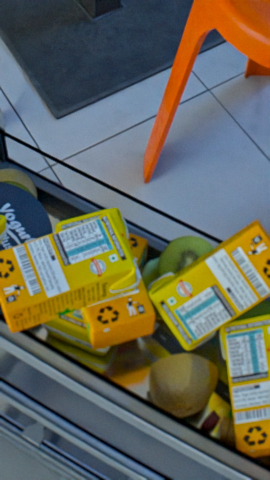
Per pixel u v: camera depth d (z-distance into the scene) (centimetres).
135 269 57.2
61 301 57.0
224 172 129.0
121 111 139.0
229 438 57.9
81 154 133.2
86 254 58.1
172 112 113.2
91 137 135.5
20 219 67.8
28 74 145.1
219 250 59.0
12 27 153.5
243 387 56.0
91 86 142.3
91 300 58.7
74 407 80.6
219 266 58.8
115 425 79.0
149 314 58.8
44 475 97.4
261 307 62.5
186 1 155.9
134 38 149.8
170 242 64.2
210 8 95.8
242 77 142.7
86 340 63.1
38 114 139.6
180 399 57.4
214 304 58.5
